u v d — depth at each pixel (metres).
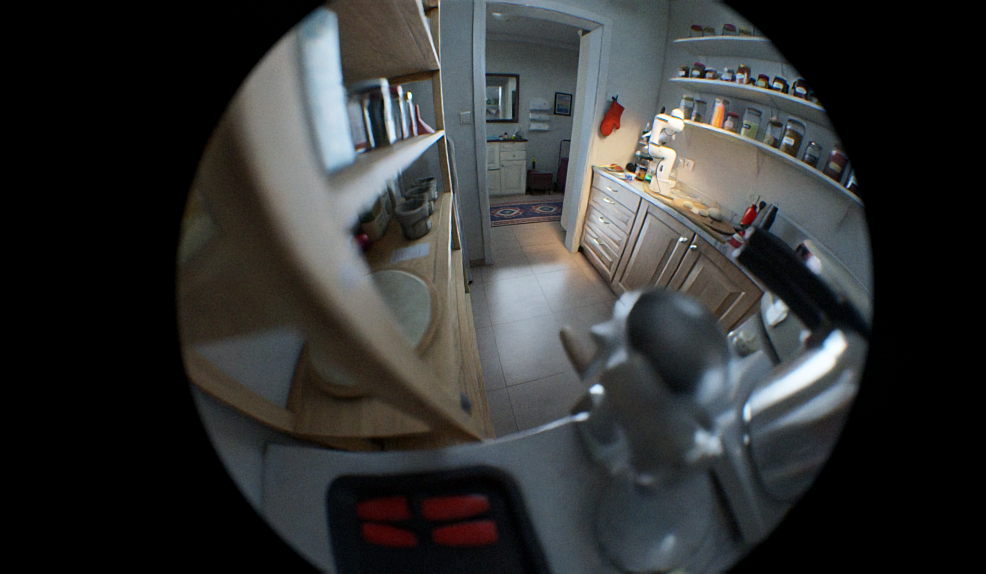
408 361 0.146
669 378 0.155
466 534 0.133
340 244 0.079
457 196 1.330
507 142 2.627
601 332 0.215
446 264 0.546
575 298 1.669
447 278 0.505
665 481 0.094
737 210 0.903
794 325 0.234
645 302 0.159
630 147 1.456
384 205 0.701
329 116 0.112
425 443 0.507
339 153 0.144
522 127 2.757
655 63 0.915
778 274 0.145
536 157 3.171
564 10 0.614
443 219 0.747
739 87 0.452
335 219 0.075
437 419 0.210
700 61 0.620
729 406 0.192
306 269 0.055
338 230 0.078
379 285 0.458
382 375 0.115
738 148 0.746
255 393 0.148
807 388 0.087
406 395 0.144
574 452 0.224
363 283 0.100
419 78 0.570
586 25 0.744
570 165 1.913
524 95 2.393
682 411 0.088
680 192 1.167
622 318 0.132
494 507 0.170
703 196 1.121
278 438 0.173
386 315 0.125
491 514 0.163
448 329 0.398
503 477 0.184
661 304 0.161
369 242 0.587
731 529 0.091
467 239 1.714
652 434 0.127
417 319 0.392
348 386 0.274
